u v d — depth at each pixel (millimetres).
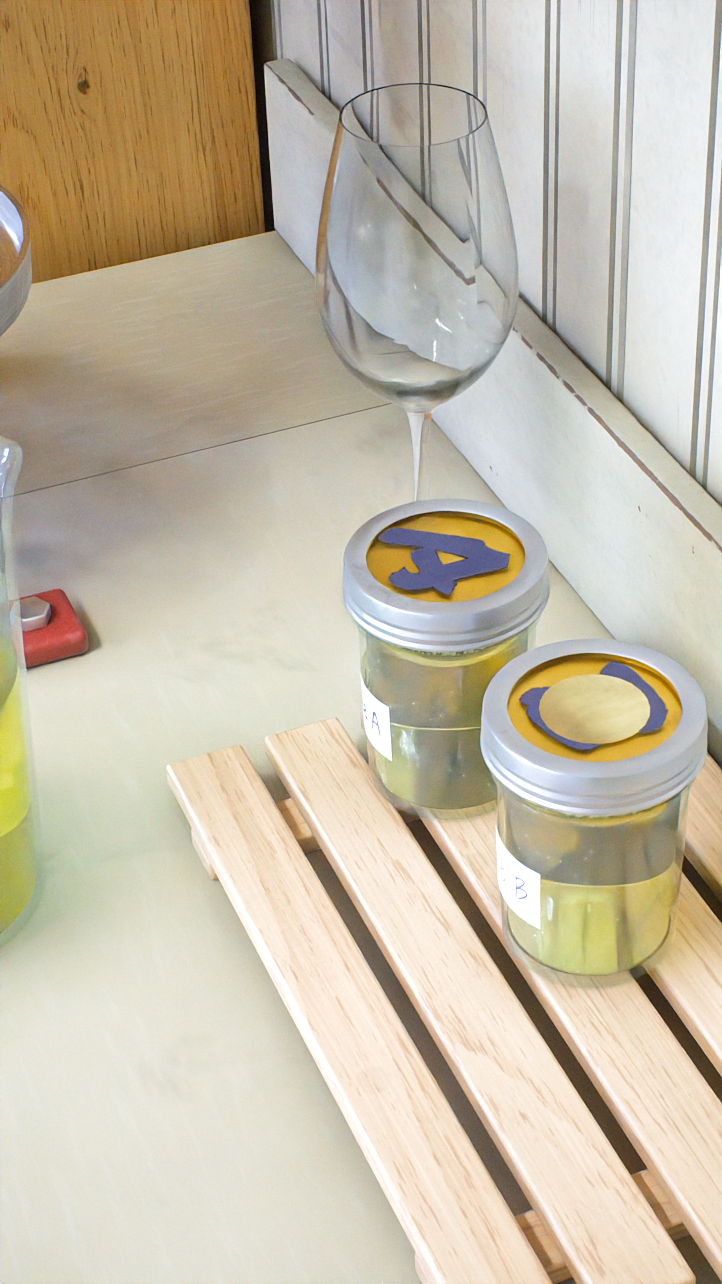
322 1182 776
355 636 1013
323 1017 808
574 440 987
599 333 979
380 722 869
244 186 1328
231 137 1308
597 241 957
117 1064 821
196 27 1263
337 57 1198
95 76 1257
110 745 960
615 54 898
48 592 1026
